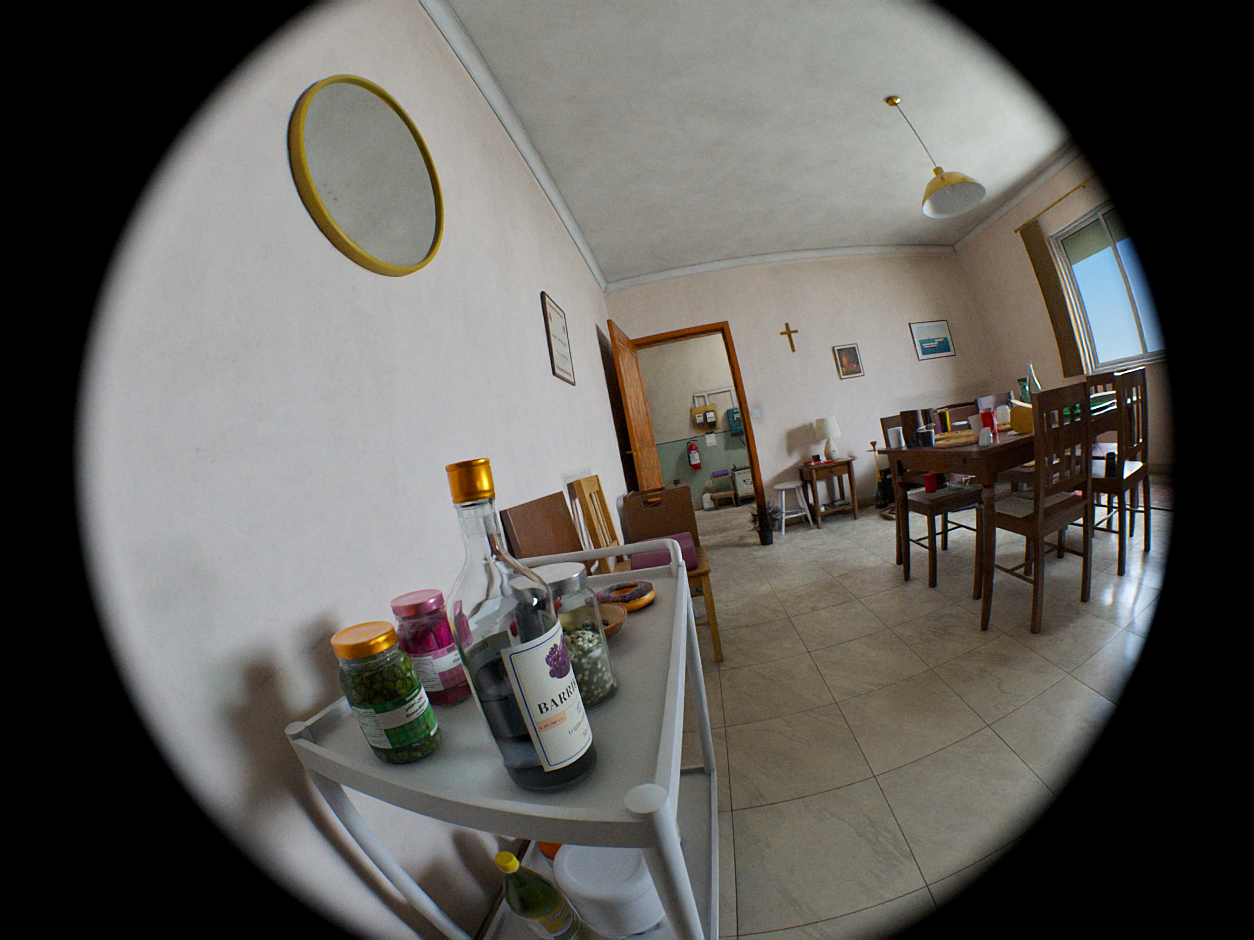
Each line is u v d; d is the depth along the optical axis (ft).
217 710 0.650
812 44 3.440
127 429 0.548
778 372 12.486
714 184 7.995
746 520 14.947
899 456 5.358
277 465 1.281
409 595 1.421
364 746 0.925
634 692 1.269
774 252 12.135
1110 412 2.692
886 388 11.861
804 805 2.187
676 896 0.587
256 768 0.680
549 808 0.649
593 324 10.078
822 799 2.179
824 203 8.870
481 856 1.568
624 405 10.132
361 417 1.904
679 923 0.585
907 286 11.539
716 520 16.308
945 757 1.958
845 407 12.140
